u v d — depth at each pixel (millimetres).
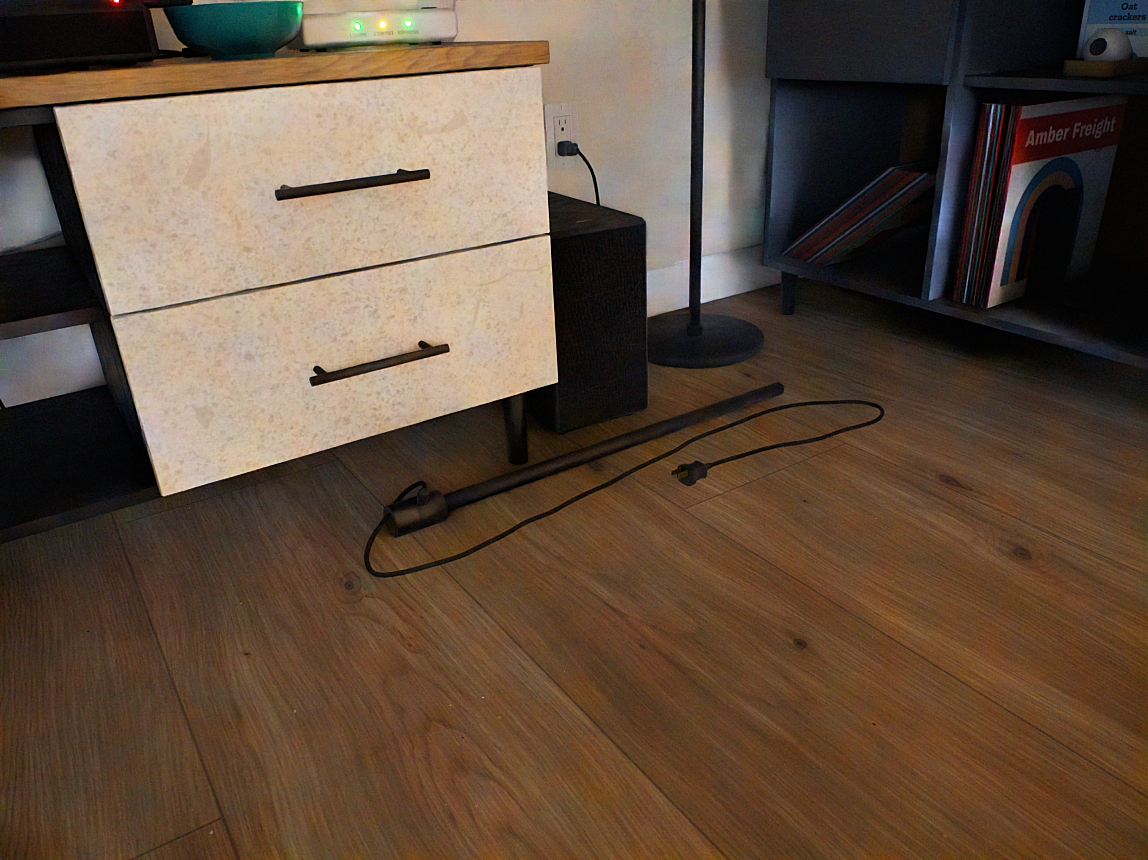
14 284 959
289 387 966
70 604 981
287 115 868
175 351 886
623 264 1250
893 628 883
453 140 974
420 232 990
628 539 1056
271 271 912
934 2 1294
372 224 955
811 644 867
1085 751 726
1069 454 1201
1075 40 1456
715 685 820
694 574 984
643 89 1640
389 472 1241
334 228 934
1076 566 964
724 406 1353
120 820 705
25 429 1094
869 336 1663
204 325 893
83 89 770
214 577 1019
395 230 972
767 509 1105
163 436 908
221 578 1017
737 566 994
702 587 961
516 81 992
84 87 769
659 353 1565
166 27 1181
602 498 1148
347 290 965
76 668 880
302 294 939
